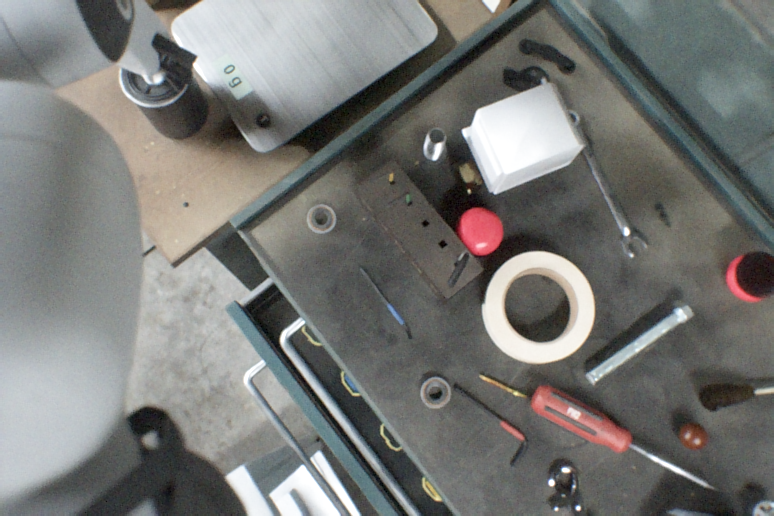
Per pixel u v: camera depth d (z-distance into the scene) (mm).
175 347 1752
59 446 268
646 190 831
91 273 278
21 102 325
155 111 851
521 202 825
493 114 720
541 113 721
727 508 766
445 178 828
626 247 811
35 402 252
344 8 964
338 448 913
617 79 858
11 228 266
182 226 931
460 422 777
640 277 811
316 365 993
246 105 935
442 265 766
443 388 776
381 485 941
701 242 821
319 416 920
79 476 275
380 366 786
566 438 776
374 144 834
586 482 768
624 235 815
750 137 842
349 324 794
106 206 308
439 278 763
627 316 803
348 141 821
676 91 901
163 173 944
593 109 849
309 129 960
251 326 940
